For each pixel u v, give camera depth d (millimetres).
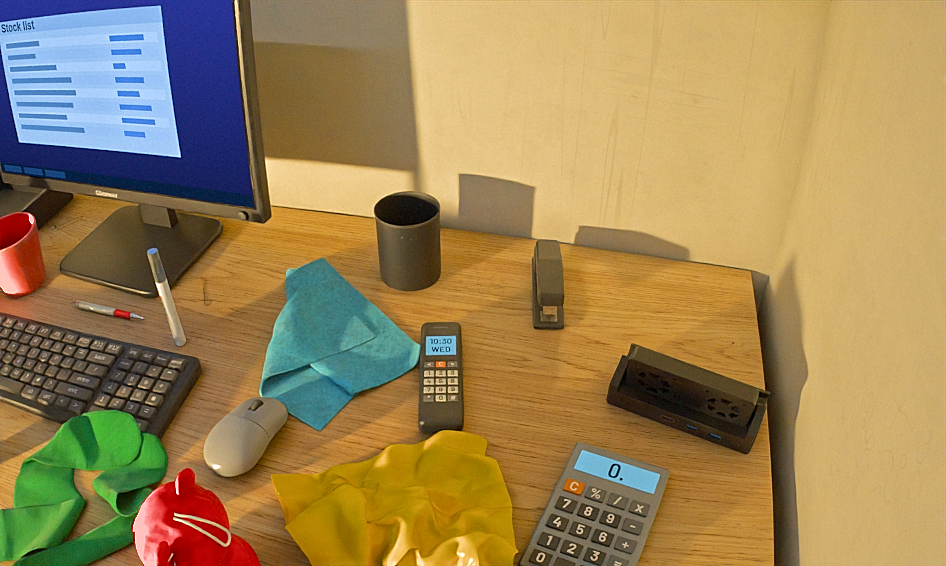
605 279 905
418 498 577
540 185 933
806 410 651
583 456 653
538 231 977
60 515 592
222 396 748
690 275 909
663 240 931
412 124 927
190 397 746
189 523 447
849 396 533
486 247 967
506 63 840
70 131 846
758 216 867
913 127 445
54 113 839
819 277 677
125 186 865
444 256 952
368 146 965
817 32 699
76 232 1030
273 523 617
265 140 1002
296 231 1009
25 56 802
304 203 1054
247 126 754
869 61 547
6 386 722
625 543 575
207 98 749
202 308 872
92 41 754
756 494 622
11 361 756
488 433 706
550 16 788
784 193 836
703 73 777
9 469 645
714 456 666
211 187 817
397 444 677
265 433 671
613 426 707
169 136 796
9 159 922
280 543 599
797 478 632
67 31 758
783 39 719
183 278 924
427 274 884
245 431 660
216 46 709
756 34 726
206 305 876
